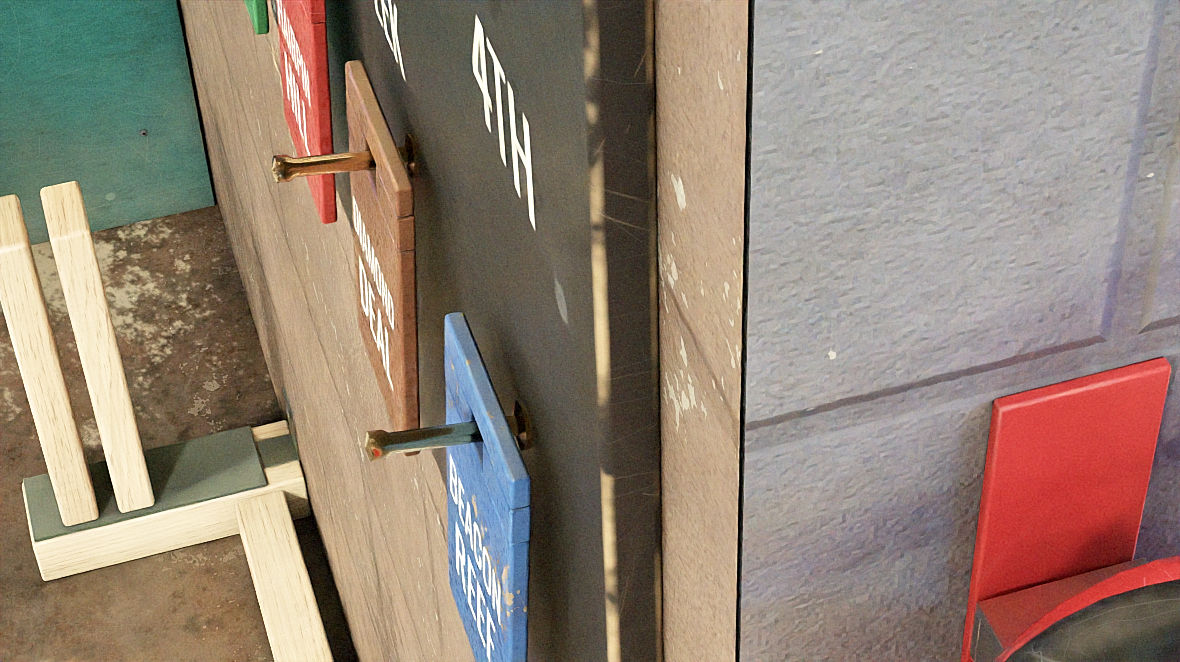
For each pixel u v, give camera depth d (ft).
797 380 1.510
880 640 1.731
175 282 6.677
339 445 4.666
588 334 1.693
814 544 1.630
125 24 6.408
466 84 1.952
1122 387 1.596
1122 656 1.221
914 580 1.694
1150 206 1.501
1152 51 1.409
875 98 1.366
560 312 1.779
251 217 5.641
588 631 1.990
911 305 1.495
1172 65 1.422
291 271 4.831
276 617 5.582
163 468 5.921
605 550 1.832
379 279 2.401
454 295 2.302
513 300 1.973
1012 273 1.504
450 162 2.132
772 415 1.525
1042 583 1.722
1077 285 1.531
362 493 4.405
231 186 6.117
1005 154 1.430
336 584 5.714
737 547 1.623
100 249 6.792
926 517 1.648
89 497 5.732
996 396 1.582
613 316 1.654
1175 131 1.462
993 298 1.515
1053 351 1.569
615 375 1.695
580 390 1.773
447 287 2.336
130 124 6.635
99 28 6.392
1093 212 1.489
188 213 6.901
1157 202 1.501
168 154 6.745
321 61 2.594
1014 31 1.364
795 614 1.677
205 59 5.953
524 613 2.056
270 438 5.991
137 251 6.782
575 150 1.589
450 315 2.090
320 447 5.180
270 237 5.185
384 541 4.191
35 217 6.751
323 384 4.702
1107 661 1.221
